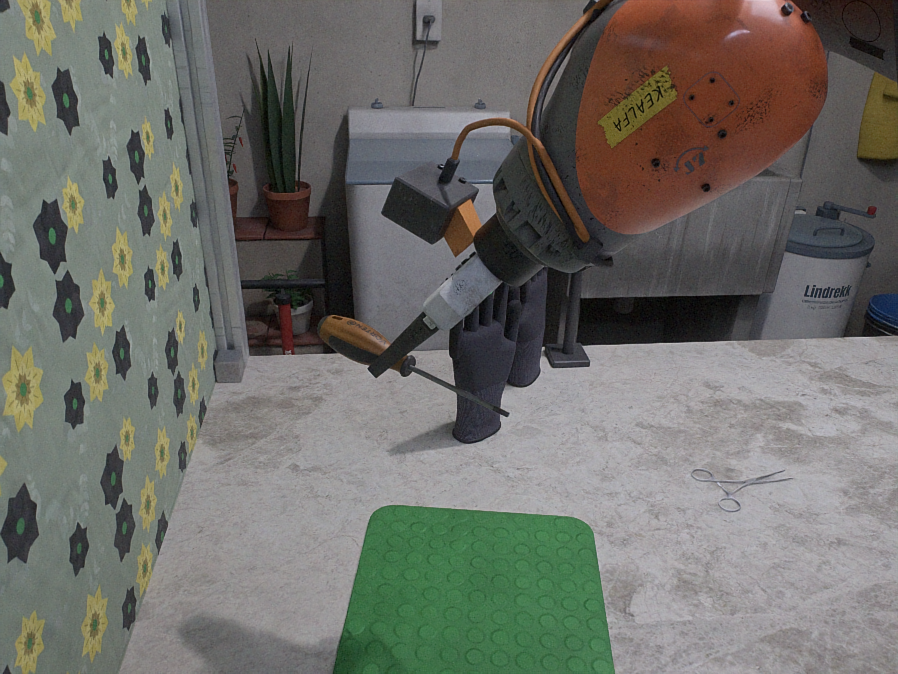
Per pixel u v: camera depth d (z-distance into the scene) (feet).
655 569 2.522
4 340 1.517
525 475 2.958
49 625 1.685
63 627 1.759
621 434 3.225
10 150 1.567
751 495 2.879
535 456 3.071
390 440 3.148
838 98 7.906
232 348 3.619
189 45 2.942
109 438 2.099
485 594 2.392
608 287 6.680
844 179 8.369
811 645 2.258
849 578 2.505
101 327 2.062
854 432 3.277
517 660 2.173
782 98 1.264
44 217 1.721
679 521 2.738
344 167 7.759
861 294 9.140
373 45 7.205
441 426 3.248
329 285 8.398
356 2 7.006
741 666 2.186
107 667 2.032
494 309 2.986
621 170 1.385
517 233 1.571
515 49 7.349
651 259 6.584
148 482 2.445
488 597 2.382
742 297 7.096
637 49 1.310
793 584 2.476
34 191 1.673
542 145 1.461
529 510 2.774
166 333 2.710
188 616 2.304
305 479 2.906
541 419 3.314
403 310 6.517
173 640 2.223
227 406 3.352
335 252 8.211
